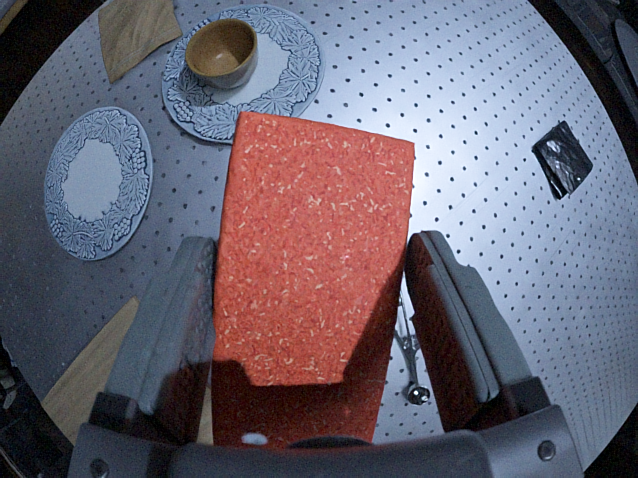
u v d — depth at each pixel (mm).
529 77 367
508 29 362
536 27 365
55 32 486
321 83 338
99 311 347
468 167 366
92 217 331
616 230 390
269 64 336
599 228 386
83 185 328
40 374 343
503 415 53
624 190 389
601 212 385
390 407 374
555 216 381
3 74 407
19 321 337
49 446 1163
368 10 350
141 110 344
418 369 374
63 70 324
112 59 323
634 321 407
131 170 328
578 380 398
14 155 326
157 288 84
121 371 60
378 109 357
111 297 348
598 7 317
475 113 364
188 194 349
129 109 338
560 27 393
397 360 371
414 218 365
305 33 331
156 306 78
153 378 60
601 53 330
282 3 343
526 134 370
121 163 331
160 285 86
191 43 269
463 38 359
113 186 331
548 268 380
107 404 51
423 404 377
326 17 347
